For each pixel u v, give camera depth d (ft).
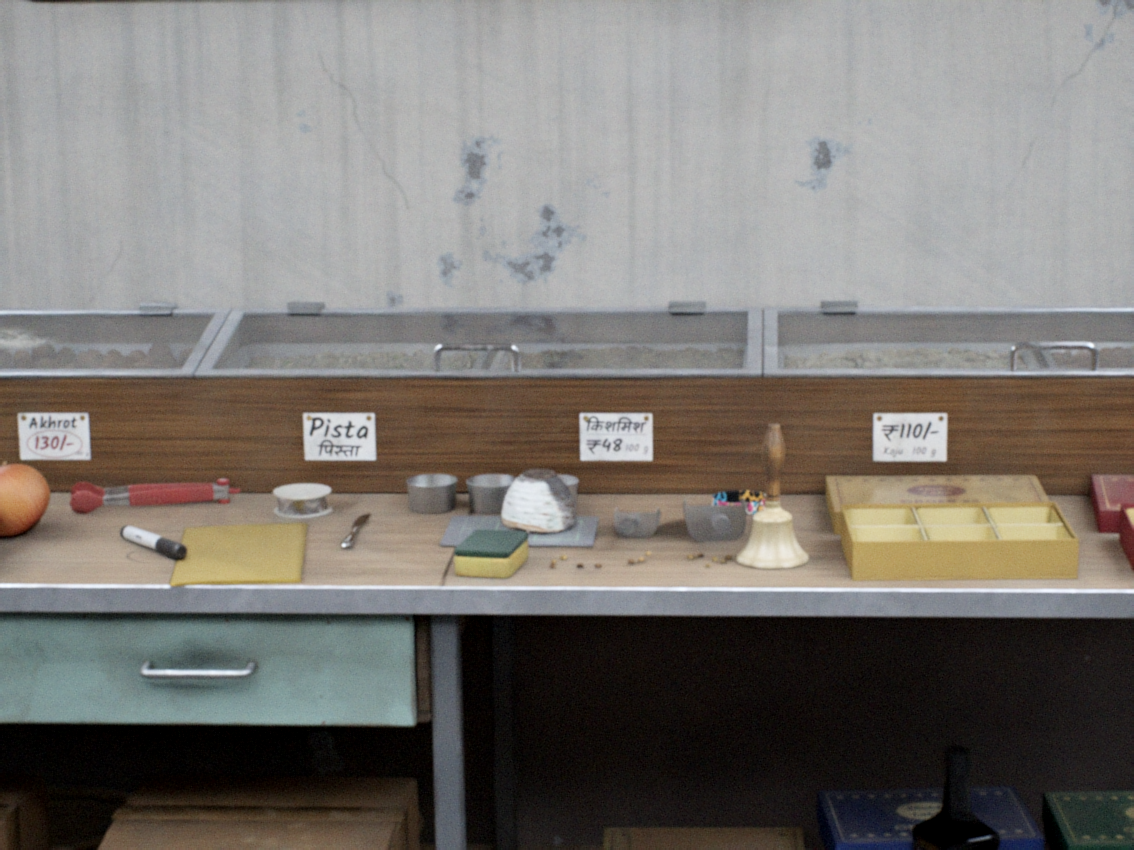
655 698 12.994
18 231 12.719
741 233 12.487
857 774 13.006
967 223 12.407
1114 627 12.766
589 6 12.314
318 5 12.397
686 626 12.907
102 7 12.469
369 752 13.149
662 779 13.078
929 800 12.389
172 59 12.497
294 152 12.549
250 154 12.565
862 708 12.935
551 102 12.418
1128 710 12.847
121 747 13.232
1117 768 12.911
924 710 12.916
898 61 12.273
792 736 12.988
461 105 12.449
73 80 12.550
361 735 13.134
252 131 12.542
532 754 13.096
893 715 12.932
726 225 12.484
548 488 11.024
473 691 13.048
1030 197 12.363
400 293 12.656
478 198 12.535
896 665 12.878
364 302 12.677
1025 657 12.827
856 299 12.517
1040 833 11.977
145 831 11.242
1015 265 12.434
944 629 12.825
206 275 12.701
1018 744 12.920
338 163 12.545
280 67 12.470
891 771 12.991
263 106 12.513
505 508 11.085
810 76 12.313
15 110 12.598
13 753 13.277
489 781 13.140
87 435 11.772
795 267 12.504
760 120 12.371
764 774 13.038
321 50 12.440
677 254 12.528
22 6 12.493
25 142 12.627
